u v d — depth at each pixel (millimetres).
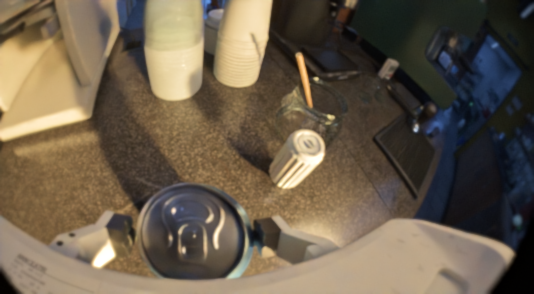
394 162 263
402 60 515
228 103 299
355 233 177
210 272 56
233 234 72
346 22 755
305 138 173
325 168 246
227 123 270
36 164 123
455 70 1014
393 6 480
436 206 1099
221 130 259
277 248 73
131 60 330
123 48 352
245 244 67
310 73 387
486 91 2323
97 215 129
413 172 260
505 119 788
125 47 357
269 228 77
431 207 1094
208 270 57
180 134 238
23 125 119
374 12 565
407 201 216
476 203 571
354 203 209
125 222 60
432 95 426
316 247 58
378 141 294
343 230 180
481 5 163
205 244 64
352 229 181
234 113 287
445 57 839
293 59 458
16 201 68
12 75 120
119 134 211
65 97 178
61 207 111
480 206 491
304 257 58
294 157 161
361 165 260
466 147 1546
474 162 1048
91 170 162
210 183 200
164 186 183
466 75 3008
